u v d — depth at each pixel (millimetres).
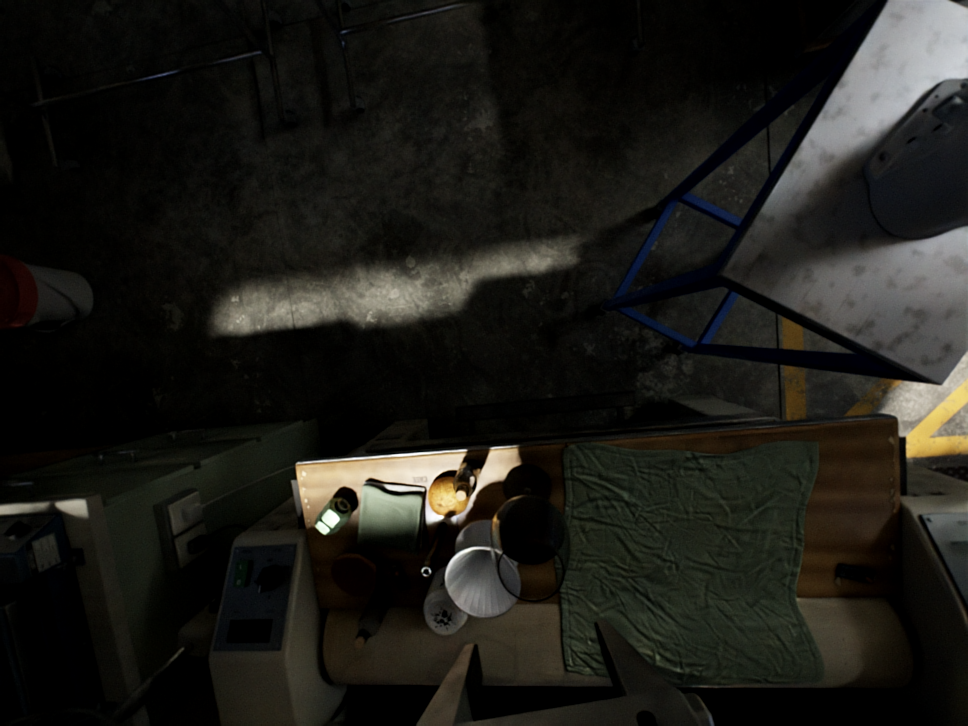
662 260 1403
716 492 567
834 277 532
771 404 1409
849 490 545
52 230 1702
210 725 852
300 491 653
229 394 1679
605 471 584
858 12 1039
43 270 1563
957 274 513
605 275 1433
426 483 623
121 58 1578
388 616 646
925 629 524
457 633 616
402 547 628
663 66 1337
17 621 682
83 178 1657
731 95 1320
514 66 1396
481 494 613
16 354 1795
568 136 1399
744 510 565
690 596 585
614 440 579
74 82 1615
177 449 1245
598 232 1421
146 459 1152
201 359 1678
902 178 475
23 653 685
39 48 1619
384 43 1444
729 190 1352
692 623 571
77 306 1655
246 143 1551
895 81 499
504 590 530
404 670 619
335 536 653
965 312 517
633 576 595
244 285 1617
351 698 710
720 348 1085
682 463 568
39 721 768
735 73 1312
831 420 541
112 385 1748
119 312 1704
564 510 598
